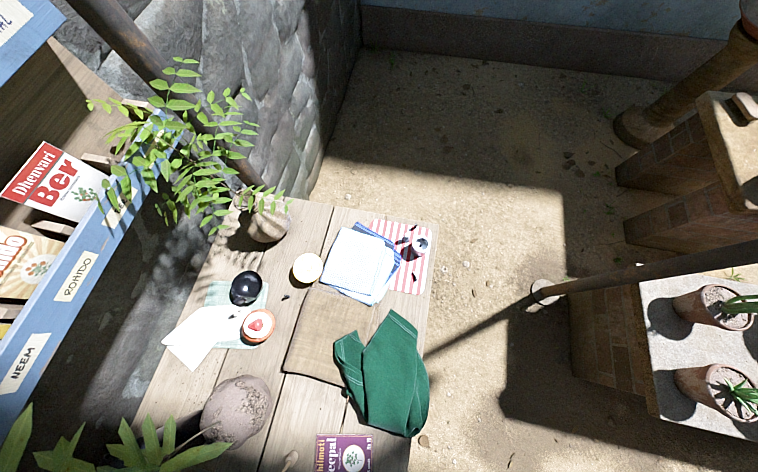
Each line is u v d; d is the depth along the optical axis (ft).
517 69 6.584
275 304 2.255
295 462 1.853
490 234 5.044
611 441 3.819
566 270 4.744
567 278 4.693
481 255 4.896
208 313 2.223
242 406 1.660
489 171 5.553
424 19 6.148
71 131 1.316
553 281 4.684
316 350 2.050
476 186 5.427
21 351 1.129
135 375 2.172
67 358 1.666
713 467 3.679
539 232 5.024
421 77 6.625
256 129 3.203
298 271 2.222
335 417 1.944
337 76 5.639
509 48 6.344
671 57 5.814
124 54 1.385
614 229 4.998
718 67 4.273
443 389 4.127
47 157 1.173
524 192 5.343
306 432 1.915
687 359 2.803
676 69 6.009
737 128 3.560
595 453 3.773
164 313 2.333
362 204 5.358
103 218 1.348
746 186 3.240
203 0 2.179
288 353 2.021
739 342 2.848
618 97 6.187
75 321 1.641
